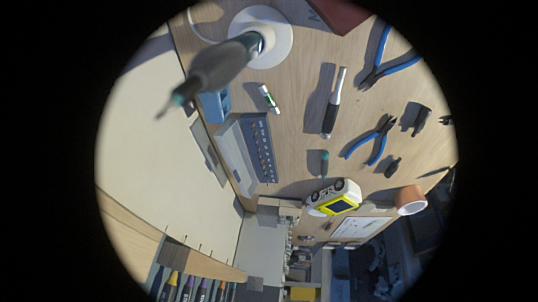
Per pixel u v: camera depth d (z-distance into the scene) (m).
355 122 0.255
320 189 0.420
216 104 0.207
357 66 0.186
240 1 0.140
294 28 0.162
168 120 0.205
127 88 0.130
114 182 0.127
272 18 0.147
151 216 0.178
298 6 0.141
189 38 0.175
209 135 0.318
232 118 0.280
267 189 0.449
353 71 0.192
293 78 0.214
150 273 0.146
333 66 0.192
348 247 0.828
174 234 0.222
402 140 0.264
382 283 1.980
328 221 0.581
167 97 0.196
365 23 0.142
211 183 0.348
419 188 0.351
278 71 0.209
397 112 0.224
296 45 0.178
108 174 0.119
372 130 0.261
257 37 0.126
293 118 0.267
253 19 0.149
